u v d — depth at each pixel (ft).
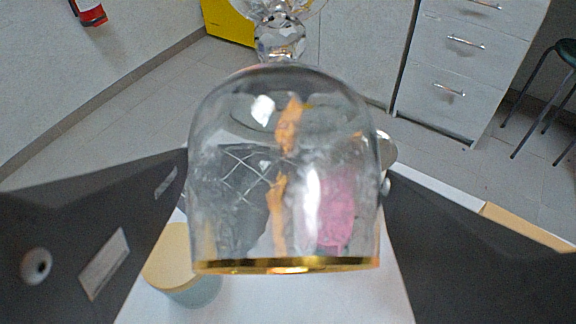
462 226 0.206
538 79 5.416
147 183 0.255
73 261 0.179
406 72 4.967
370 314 1.130
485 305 0.178
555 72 5.128
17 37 4.624
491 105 4.437
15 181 5.310
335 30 5.251
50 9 4.885
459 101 4.730
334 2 4.891
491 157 5.106
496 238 0.187
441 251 0.227
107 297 0.219
